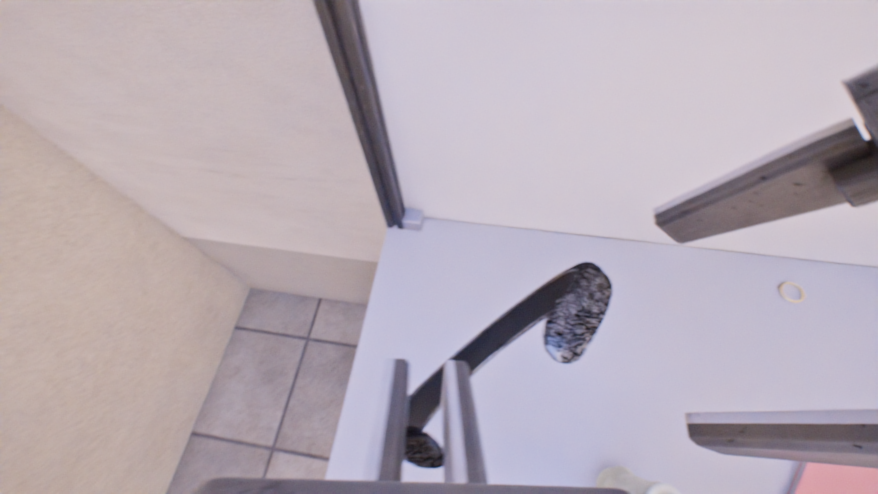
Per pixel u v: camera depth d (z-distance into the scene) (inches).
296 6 16.57
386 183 20.69
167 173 31.33
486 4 12.62
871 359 20.41
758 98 14.15
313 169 27.39
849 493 17.53
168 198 35.44
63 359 32.86
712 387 20.11
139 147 28.55
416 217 24.38
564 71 14.36
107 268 35.65
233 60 19.77
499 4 12.56
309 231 36.88
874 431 3.30
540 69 14.44
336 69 14.46
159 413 43.98
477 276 23.51
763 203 5.20
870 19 11.37
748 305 21.98
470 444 4.19
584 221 23.11
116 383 38.10
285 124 23.55
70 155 31.38
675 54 13.15
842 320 21.38
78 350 34.01
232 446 48.61
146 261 39.68
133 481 41.68
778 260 23.13
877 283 22.24
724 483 18.21
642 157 17.67
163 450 45.32
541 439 19.36
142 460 42.49
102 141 28.64
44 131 28.72
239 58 19.59
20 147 28.06
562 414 19.84
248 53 19.22
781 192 4.98
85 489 36.38
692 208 5.57
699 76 13.73
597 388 20.33
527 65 14.37
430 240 24.79
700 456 18.75
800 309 21.75
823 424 3.58
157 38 19.33
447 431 4.81
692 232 5.96
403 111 17.40
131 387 39.86
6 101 26.17
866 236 20.31
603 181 19.58
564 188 20.57
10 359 29.12
